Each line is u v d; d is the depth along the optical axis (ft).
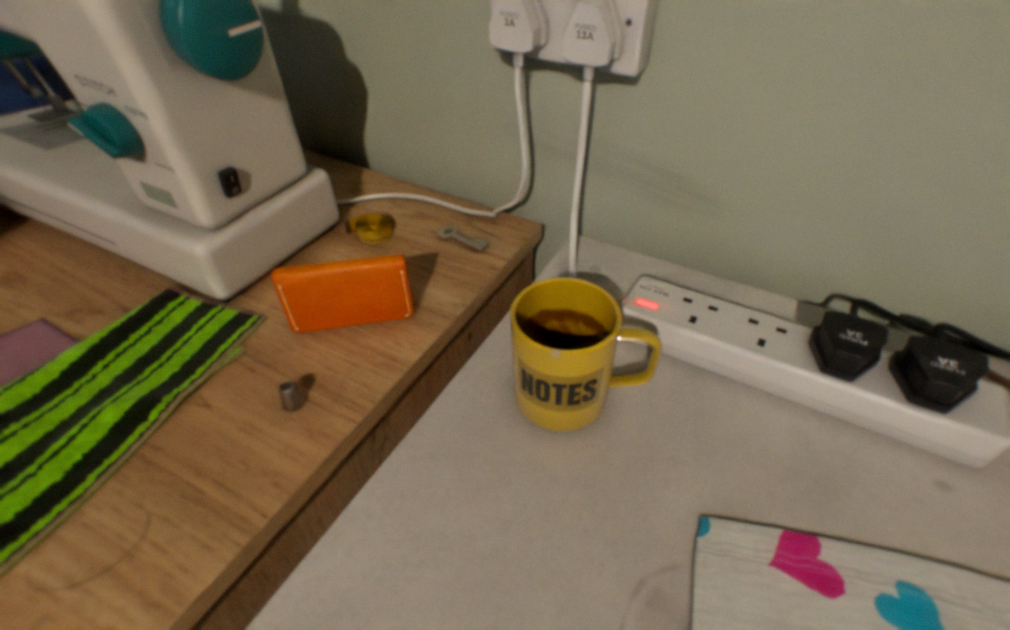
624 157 1.911
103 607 1.213
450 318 1.807
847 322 1.480
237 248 1.799
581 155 1.798
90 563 1.276
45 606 1.228
